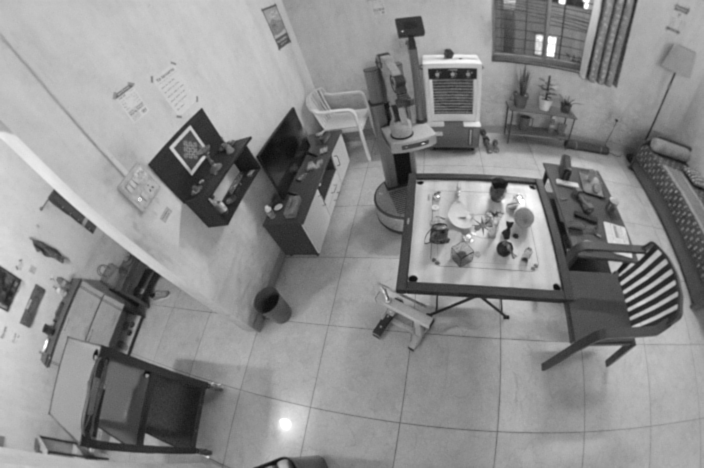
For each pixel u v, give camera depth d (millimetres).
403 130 1457
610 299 1174
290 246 2177
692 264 1246
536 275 1113
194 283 1430
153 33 729
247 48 1427
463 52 1883
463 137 2374
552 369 1480
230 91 1419
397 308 1538
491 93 2210
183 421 1666
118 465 928
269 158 1683
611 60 1257
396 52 2035
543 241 1180
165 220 1182
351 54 2117
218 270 1620
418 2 1505
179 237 1290
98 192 789
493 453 1357
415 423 1551
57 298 1676
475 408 1506
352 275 2137
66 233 1710
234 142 1423
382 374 1738
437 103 2190
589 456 1165
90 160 709
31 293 1379
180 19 826
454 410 1532
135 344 2398
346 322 1965
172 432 1642
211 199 1372
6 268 1107
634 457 1041
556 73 1736
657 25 757
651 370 1237
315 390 1784
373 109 1512
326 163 2142
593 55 1318
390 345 1816
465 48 1838
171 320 2403
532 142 2456
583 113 1994
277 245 2274
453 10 1506
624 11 796
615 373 1331
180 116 1113
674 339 1245
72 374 1016
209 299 1559
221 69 1278
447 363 1674
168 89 976
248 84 1563
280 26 1688
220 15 1067
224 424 1797
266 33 1557
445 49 1763
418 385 1654
